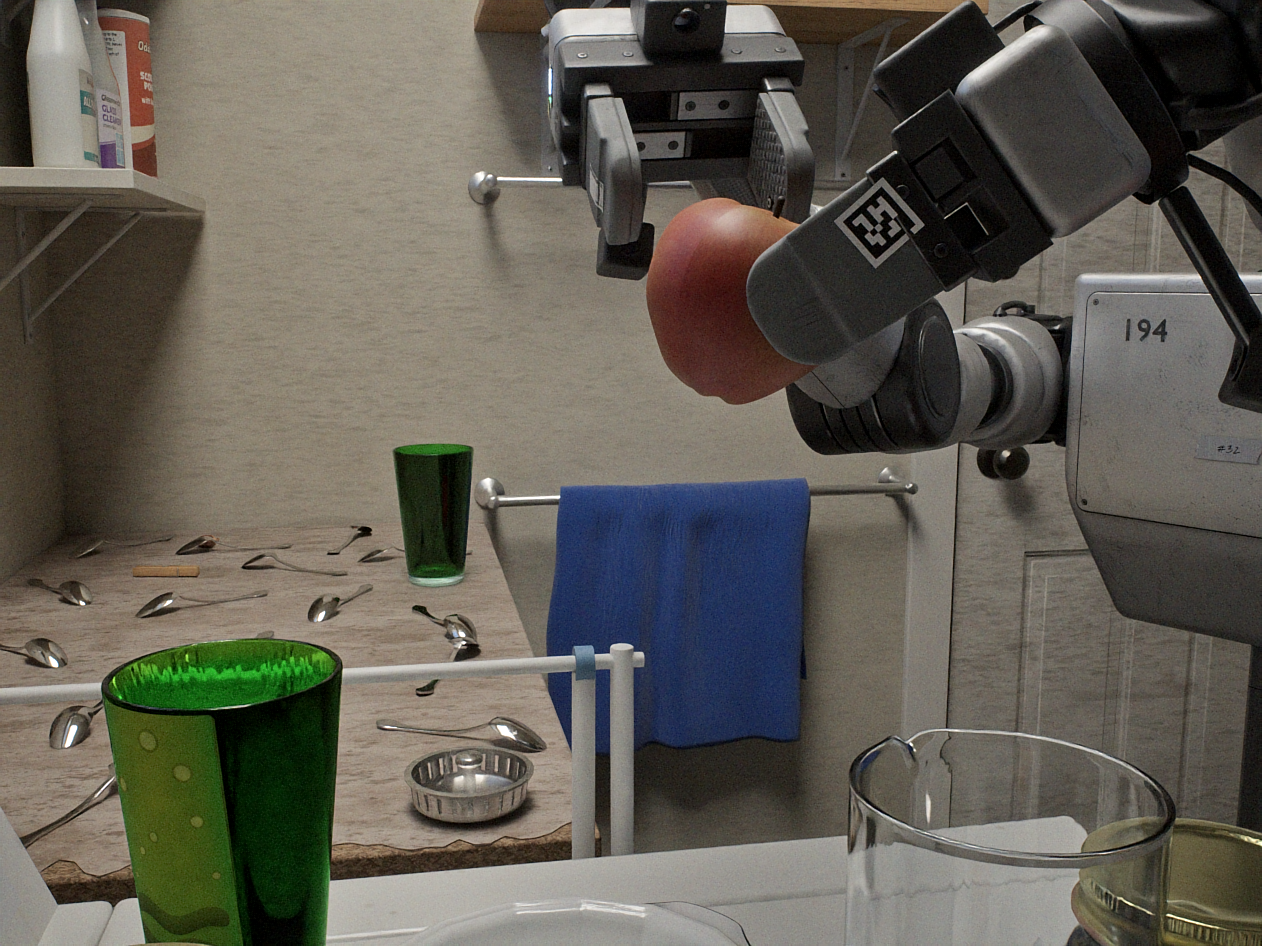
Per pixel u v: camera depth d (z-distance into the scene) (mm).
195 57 1578
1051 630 1939
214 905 453
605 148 446
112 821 772
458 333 1694
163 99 1578
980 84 342
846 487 1754
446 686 1025
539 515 1755
